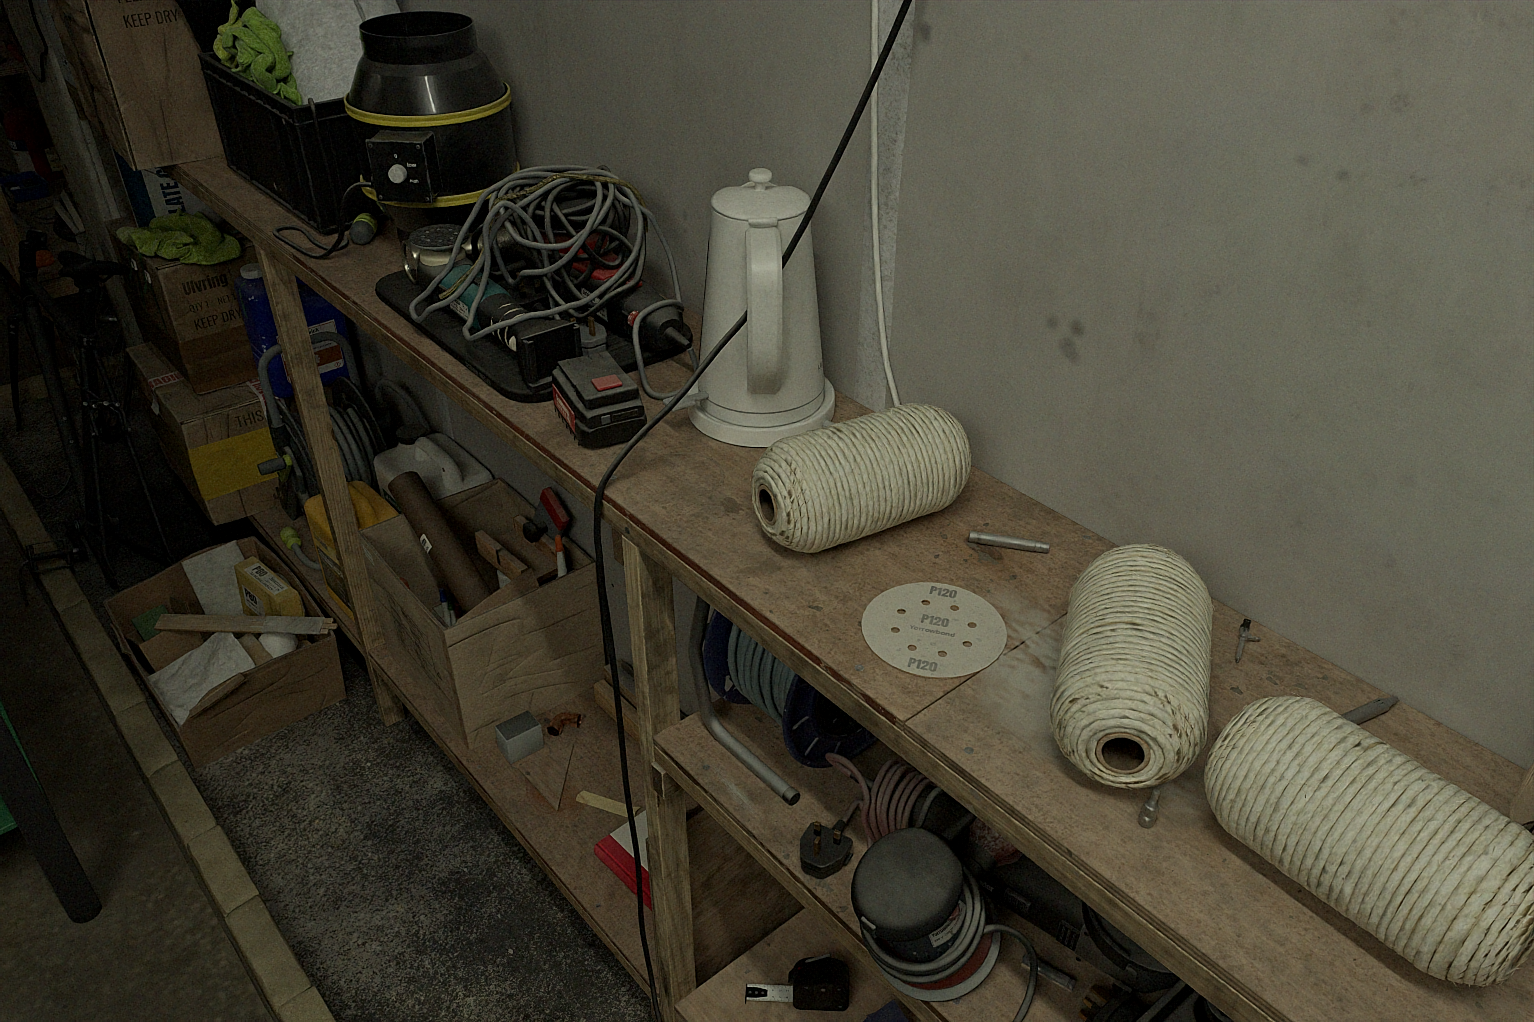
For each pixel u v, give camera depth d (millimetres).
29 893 2078
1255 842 774
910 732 913
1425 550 875
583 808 1944
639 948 1728
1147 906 777
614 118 1490
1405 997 724
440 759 2310
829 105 1182
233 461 2536
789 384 1224
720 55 1283
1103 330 1026
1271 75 829
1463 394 811
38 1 2303
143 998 1913
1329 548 937
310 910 2023
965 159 1073
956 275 1137
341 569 2165
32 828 1882
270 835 2155
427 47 1487
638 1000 1888
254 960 1892
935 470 1072
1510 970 694
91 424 2588
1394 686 939
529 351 1275
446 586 2274
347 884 2068
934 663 967
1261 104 843
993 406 1165
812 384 1247
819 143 1215
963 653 977
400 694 2185
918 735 906
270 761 2303
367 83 1512
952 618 1014
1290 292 880
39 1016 1886
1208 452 990
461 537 2245
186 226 2417
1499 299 770
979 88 1030
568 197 1418
